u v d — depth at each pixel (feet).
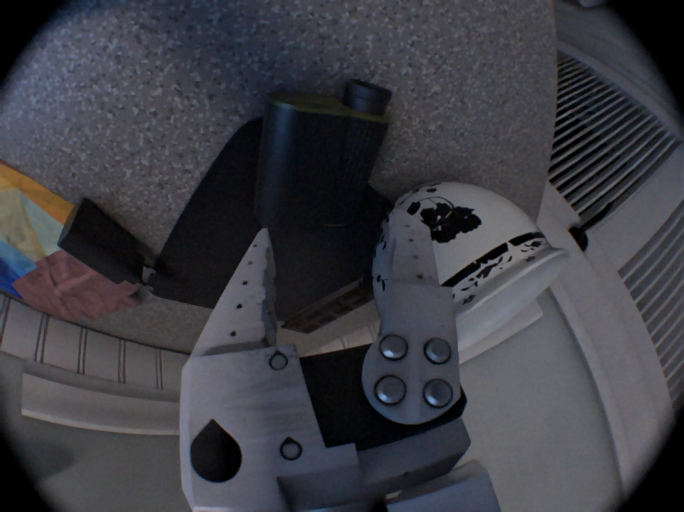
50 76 0.195
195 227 0.630
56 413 0.474
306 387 0.172
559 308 1.102
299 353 1.760
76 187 0.401
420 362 0.171
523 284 0.750
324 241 0.837
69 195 0.404
